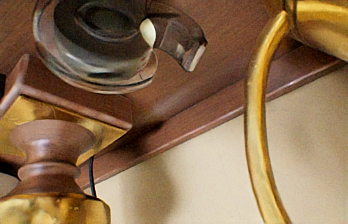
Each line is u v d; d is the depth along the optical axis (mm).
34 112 178
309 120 221
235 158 253
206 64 226
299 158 215
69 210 149
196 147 289
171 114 291
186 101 273
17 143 199
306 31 120
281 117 239
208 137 283
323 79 227
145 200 307
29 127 188
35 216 138
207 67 230
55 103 180
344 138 200
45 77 179
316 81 230
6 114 175
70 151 201
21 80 163
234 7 179
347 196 185
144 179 322
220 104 256
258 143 98
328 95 219
